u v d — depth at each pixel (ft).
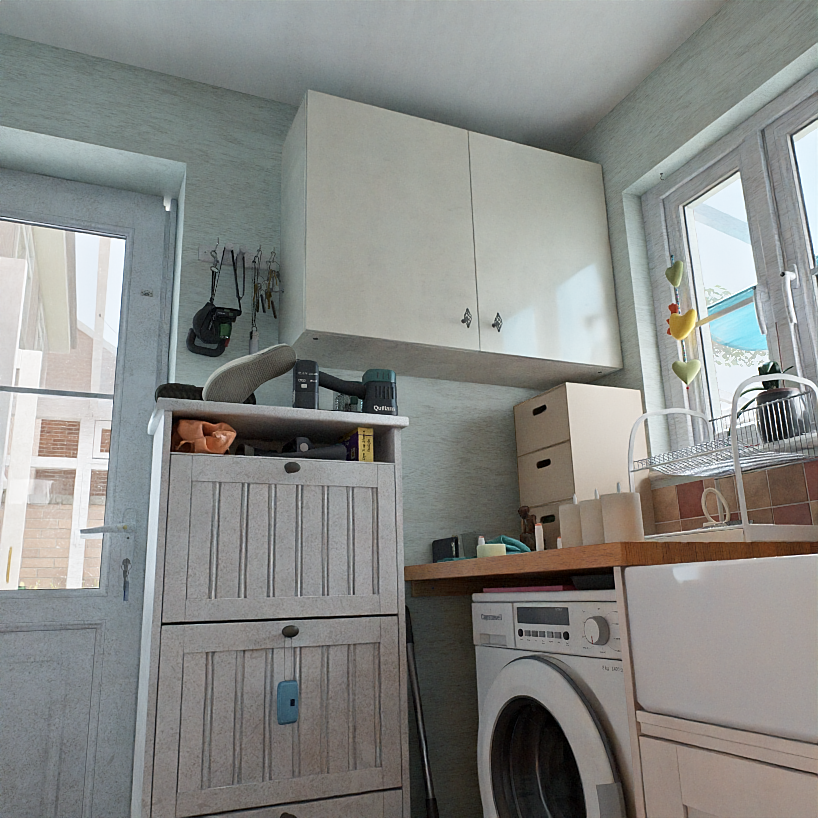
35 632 6.183
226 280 6.887
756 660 3.225
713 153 6.801
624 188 7.575
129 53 6.876
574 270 7.400
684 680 3.598
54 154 6.818
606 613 4.455
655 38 6.871
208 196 7.020
